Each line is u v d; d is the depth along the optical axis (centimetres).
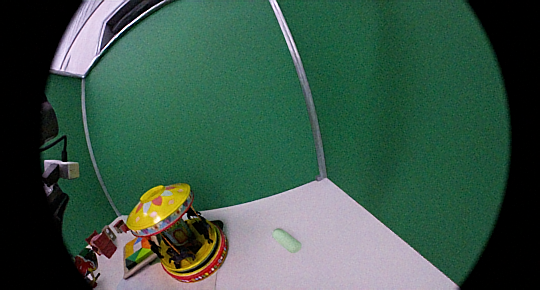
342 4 12.2
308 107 41.0
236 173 41.7
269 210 37.4
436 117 6.7
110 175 28.6
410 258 7.1
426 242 6.1
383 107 15.7
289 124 42.2
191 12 27.5
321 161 44.2
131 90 27.9
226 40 33.8
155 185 36.3
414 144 10.9
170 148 36.1
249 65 37.0
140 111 30.9
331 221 26.1
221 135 39.1
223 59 35.1
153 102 31.9
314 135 43.5
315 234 23.9
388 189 17.1
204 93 35.9
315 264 16.1
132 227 9.2
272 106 40.4
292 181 45.7
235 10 31.4
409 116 11.0
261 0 31.9
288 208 36.3
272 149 42.6
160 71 30.5
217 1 28.6
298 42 33.8
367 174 23.4
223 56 34.8
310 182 46.8
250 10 32.5
